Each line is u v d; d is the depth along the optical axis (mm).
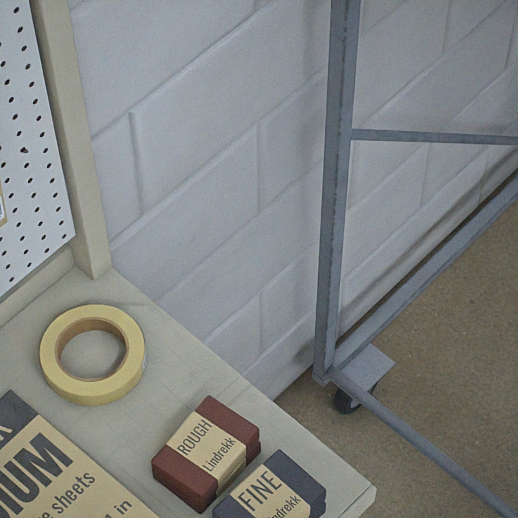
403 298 2398
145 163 1613
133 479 1451
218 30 1557
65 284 1586
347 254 2297
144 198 1666
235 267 1987
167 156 1643
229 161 1773
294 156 1913
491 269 2610
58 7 1227
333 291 2090
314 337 2417
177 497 1439
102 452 1469
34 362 1530
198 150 1692
